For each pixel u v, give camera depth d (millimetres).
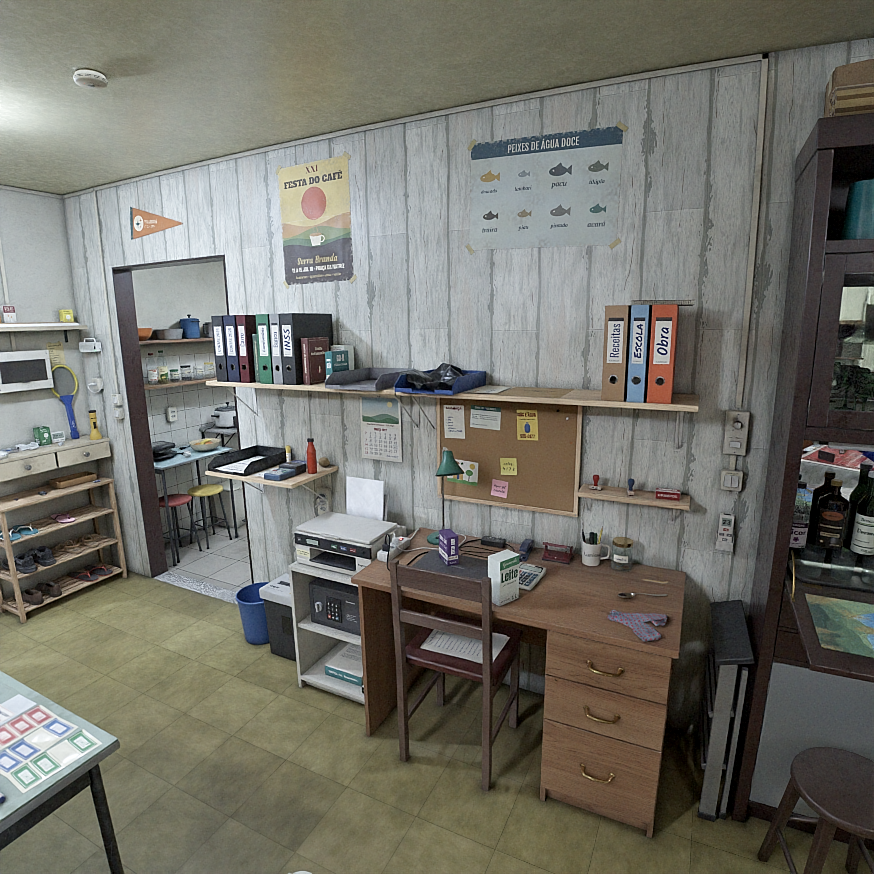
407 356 2462
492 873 1646
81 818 1821
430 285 2345
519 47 1662
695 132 1801
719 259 1845
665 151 1853
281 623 2731
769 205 1749
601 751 1750
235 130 2345
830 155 1351
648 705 1648
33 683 2548
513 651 2084
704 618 2099
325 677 2523
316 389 2351
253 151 2613
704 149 1799
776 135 1701
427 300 2365
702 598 2088
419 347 2427
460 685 2561
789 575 1667
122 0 1347
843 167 1512
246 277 2794
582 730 1767
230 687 2549
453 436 2422
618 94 1881
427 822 1832
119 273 3293
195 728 2277
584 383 2135
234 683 2579
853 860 1564
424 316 2387
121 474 3612
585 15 1477
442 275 2312
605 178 1954
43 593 3307
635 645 1623
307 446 2595
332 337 2606
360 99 2051
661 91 1820
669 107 1820
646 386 1834
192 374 4392
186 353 4323
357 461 2701
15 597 3059
